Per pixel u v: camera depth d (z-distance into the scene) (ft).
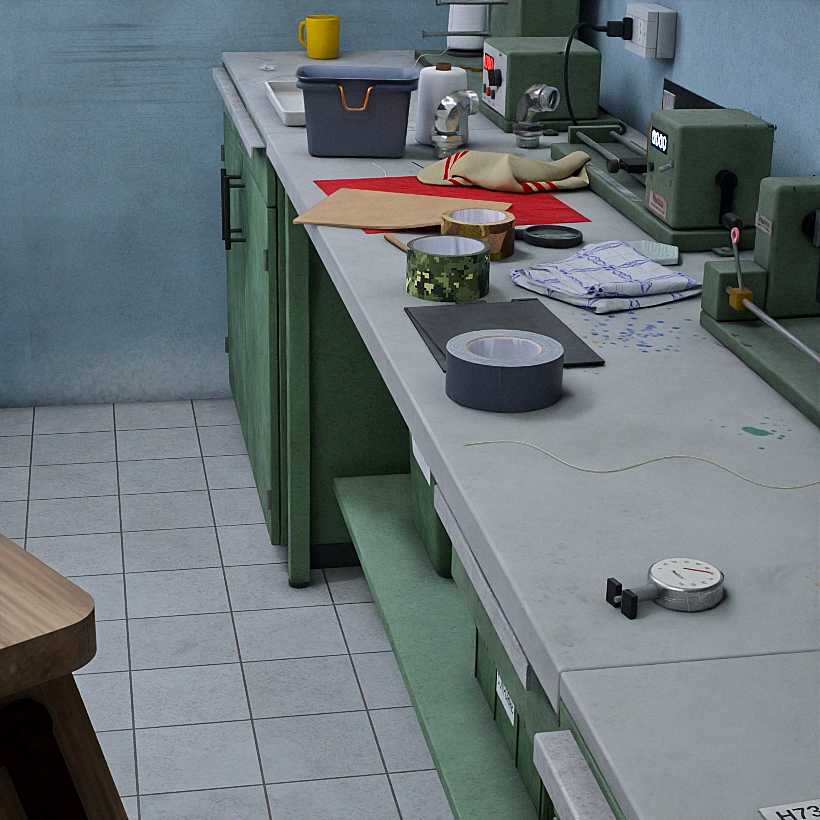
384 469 10.879
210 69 13.167
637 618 4.183
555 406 5.615
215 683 9.645
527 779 7.307
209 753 8.945
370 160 9.275
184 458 12.861
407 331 6.363
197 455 12.924
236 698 9.491
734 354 6.171
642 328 6.451
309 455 10.498
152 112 13.200
